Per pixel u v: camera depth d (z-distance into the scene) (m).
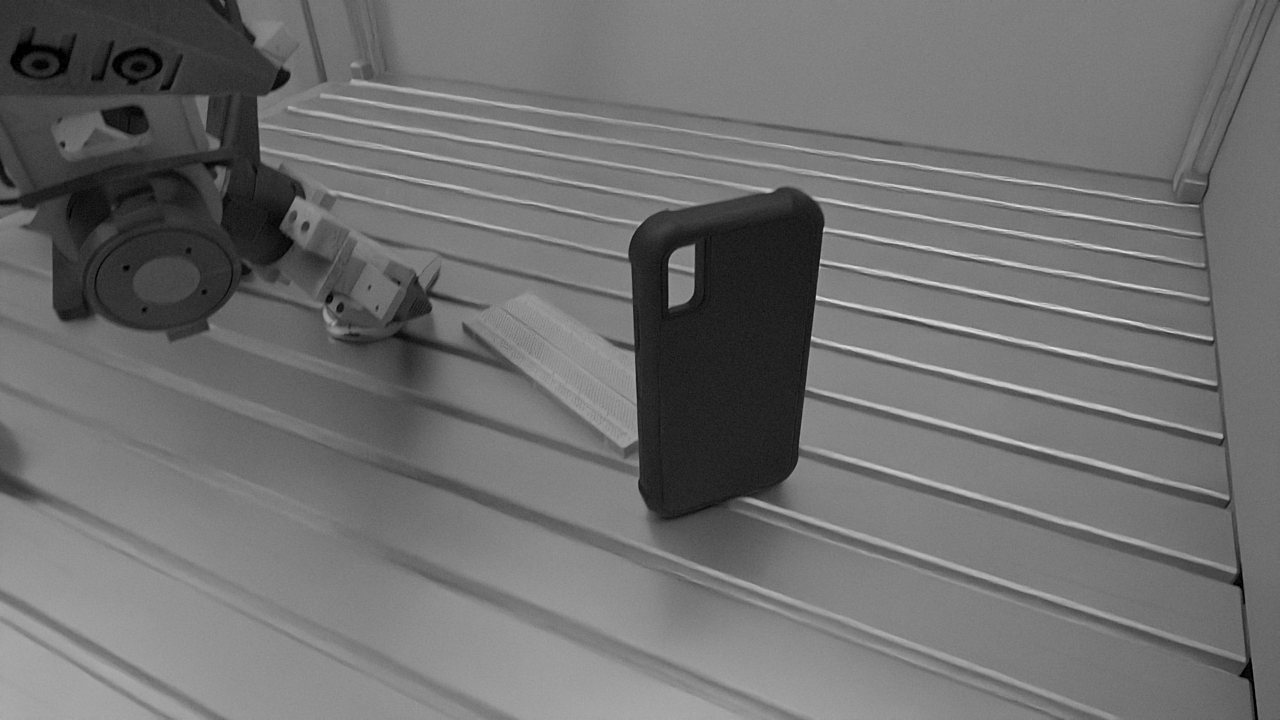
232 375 0.507
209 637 0.354
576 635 0.360
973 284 0.564
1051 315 0.531
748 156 0.755
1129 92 0.664
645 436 0.365
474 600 0.365
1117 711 0.313
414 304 0.510
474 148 0.793
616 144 0.797
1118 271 0.572
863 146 0.765
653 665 0.345
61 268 0.603
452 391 0.487
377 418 0.469
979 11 0.680
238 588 0.376
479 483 0.424
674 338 0.334
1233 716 0.310
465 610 0.361
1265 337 0.415
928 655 0.338
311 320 0.555
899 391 0.473
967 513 0.397
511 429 0.464
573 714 0.320
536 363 0.492
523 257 0.615
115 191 0.338
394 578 0.376
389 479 0.428
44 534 0.405
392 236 0.650
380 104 0.908
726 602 0.360
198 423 0.470
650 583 0.369
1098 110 0.680
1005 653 0.335
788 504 0.405
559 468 0.431
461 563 0.382
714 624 0.351
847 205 0.671
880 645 0.348
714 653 0.339
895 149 0.757
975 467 0.422
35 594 0.375
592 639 0.356
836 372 0.490
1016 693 0.327
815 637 0.344
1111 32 0.647
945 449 0.433
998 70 0.698
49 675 0.341
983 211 0.651
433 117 0.866
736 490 0.401
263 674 0.338
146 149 0.366
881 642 0.347
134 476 0.437
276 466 0.439
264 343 0.535
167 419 0.474
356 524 0.404
